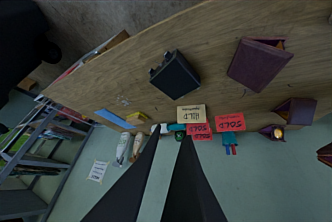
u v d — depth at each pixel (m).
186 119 0.363
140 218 0.493
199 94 0.311
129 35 0.913
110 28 0.870
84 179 0.779
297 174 0.370
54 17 0.806
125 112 0.471
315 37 0.148
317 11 0.122
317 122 0.430
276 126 0.419
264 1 0.125
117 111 0.470
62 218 0.652
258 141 0.489
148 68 0.247
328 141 0.380
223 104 0.341
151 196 0.535
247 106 0.336
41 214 0.742
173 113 0.432
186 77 0.214
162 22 0.162
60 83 0.327
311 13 0.125
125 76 0.276
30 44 0.762
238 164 0.471
